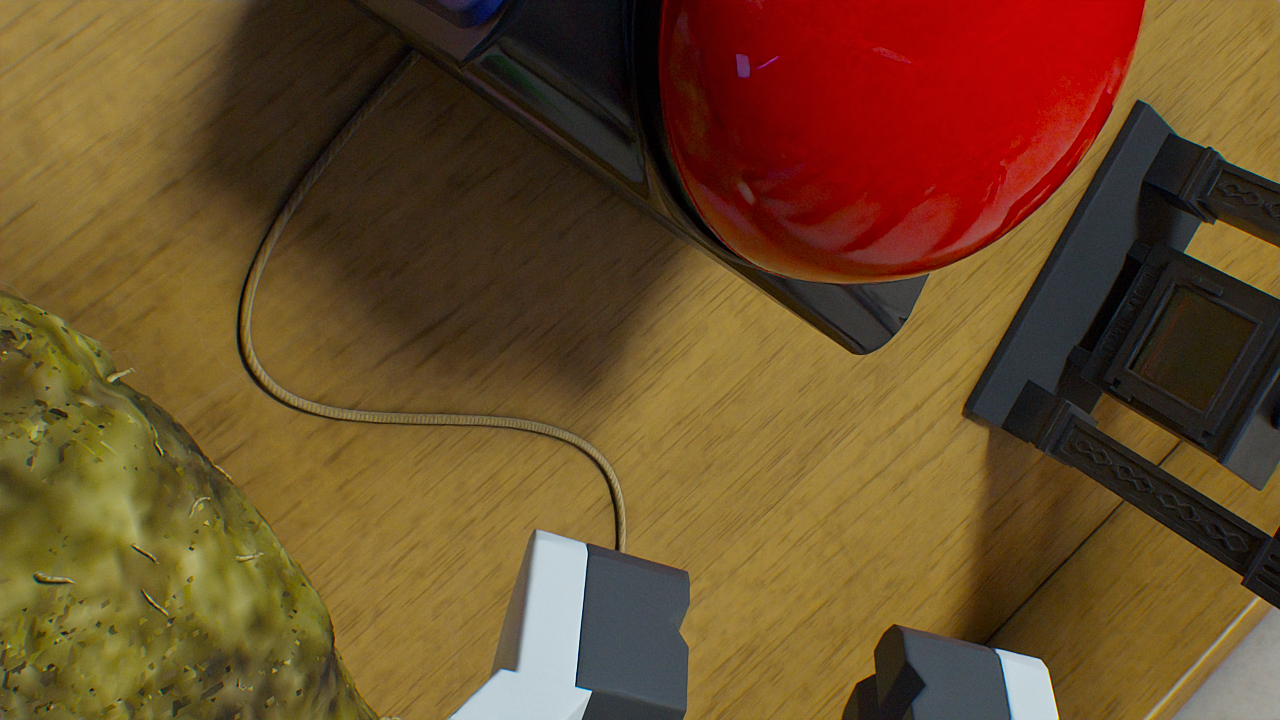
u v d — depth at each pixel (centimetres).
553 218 32.4
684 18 21.4
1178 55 43.7
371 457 32.2
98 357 24.0
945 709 12.6
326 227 29.2
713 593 41.1
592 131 22.9
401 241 30.4
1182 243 47.2
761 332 37.9
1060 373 46.1
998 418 45.1
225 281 28.4
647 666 12.0
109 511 22.1
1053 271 43.7
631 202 31.1
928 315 41.7
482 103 30.2
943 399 43.8
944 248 23.5
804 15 20.6
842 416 41.3
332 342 30.4
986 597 49.8
